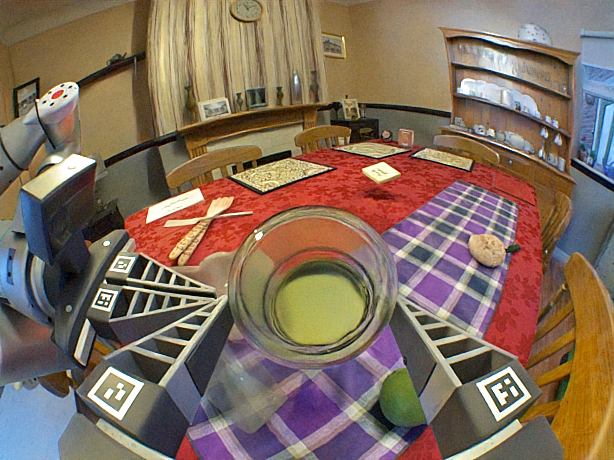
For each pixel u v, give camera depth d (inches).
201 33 37.11
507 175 30.28
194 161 35.39
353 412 7.01
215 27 38.17
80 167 3.32
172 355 2.81
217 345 3.51
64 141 7.75
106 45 25.76
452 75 52.15
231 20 39.21
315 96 64.40
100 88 34.01
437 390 2.09
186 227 21.70
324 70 65.03
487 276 11.84
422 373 2.56
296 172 32.31
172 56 36.48
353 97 95.82
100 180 47.80
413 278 13.02
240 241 18.48
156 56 33.61
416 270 13.58
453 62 48.20
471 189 24.15
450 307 10.62
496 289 10.72
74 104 6.67
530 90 30.01
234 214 21.56
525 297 9.32
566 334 5.22
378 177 21.74
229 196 27.47
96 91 33.45
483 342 2.34
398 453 4.90
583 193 24.89
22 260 2.15
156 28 28.01
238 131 57.01
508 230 15.75
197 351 2.77
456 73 53.07
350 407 7.23
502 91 38.70
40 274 2.86
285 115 63.42
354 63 86.90
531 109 33.86
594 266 18.18
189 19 32.08
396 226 18.20
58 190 2.44
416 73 67.81
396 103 83.62
